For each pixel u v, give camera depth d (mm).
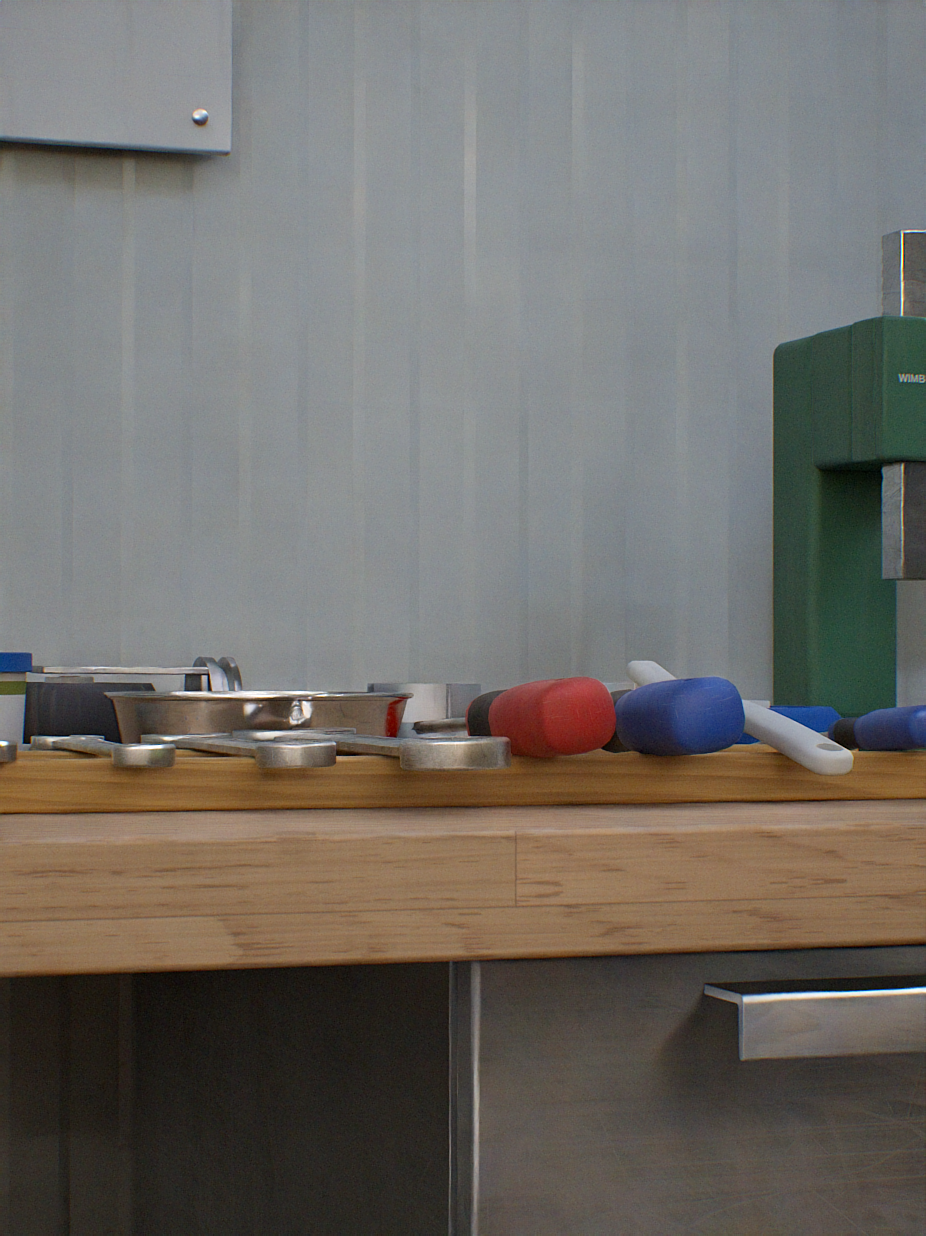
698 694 1052
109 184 1607
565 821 970
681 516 1727
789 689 1596
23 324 1587
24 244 1588
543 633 1695
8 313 1585
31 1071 1582
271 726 1243
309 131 1649
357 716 1262
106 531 1604
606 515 1709
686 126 1731
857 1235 1014
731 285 1741
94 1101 1596
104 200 1606
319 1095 1139
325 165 1652
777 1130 1004
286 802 1043
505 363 1687
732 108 1743
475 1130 964
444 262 1677
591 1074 979
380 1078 1059
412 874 915
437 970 995
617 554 1711
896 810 1047
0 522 1583
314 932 904
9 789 1007
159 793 1026
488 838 925
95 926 879
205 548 1624
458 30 1682
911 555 1508
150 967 885
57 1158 1587
